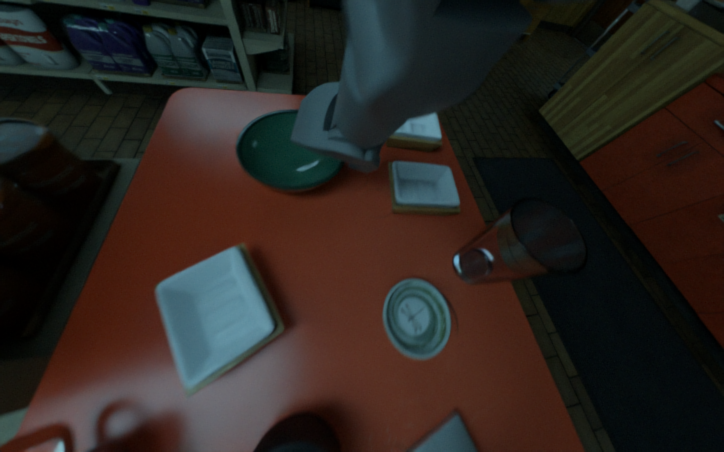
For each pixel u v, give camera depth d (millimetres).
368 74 98
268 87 1573
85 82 1401
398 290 303
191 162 362
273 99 473
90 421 208
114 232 291
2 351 267
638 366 1199
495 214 1560
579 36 3891
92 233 347
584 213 1724
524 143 2056
